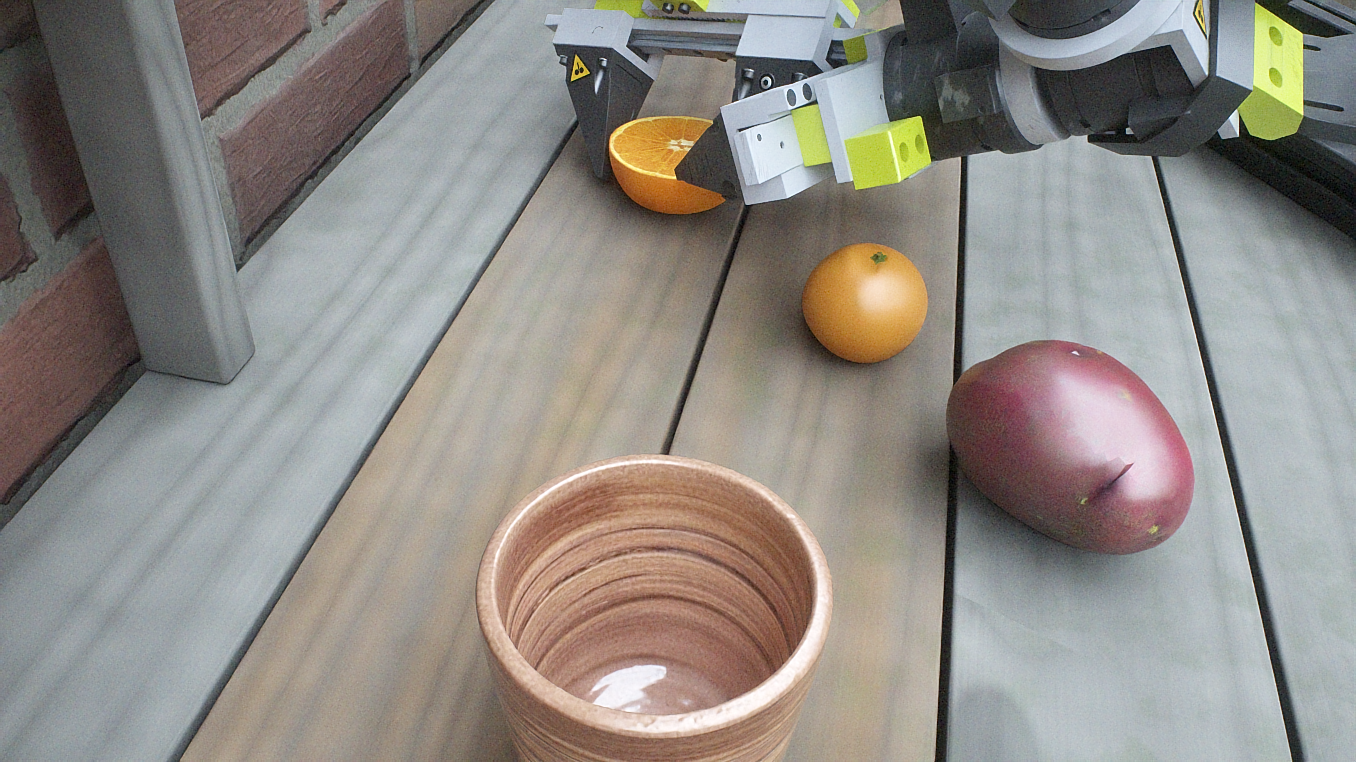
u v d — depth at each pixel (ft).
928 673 1.181
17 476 1.375
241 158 1.764
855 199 1.945
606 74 1.870
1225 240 1.895
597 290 1.702
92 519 1.299
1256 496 1.409
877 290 1.481
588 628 1.097
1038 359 1.242
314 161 2.001
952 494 1.438
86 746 1.070
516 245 1.789
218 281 1.423
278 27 1.803
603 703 1.104
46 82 1.311
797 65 1.644
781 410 1.503
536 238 1.807
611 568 1.069
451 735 1.101
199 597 1.219
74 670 1.136
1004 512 1.371
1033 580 1.287
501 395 1.504
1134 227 1.914
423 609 1.221
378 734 1.098
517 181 1.947
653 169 1.781
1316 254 1.874
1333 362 1.637
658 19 1.852
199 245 1.368
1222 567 1.312
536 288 1.699
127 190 1.318
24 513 1.301
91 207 1.432
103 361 1.508
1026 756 1.107
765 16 1.688
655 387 1.530
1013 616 1.245
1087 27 1.215
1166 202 2.012
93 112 1.257
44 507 1.310
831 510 1.363
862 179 1.428
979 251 1.832
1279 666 1.211
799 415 1.497
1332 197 1.933
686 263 1.768
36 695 1.111
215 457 1.389
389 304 1.653
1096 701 1.160
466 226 1.827
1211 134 1.306
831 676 1.174
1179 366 1.614
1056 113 1.456
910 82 1.483
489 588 0.889
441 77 2.261
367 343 1.579
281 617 1.203
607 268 1.749
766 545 0.996
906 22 1.479
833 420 1.491
